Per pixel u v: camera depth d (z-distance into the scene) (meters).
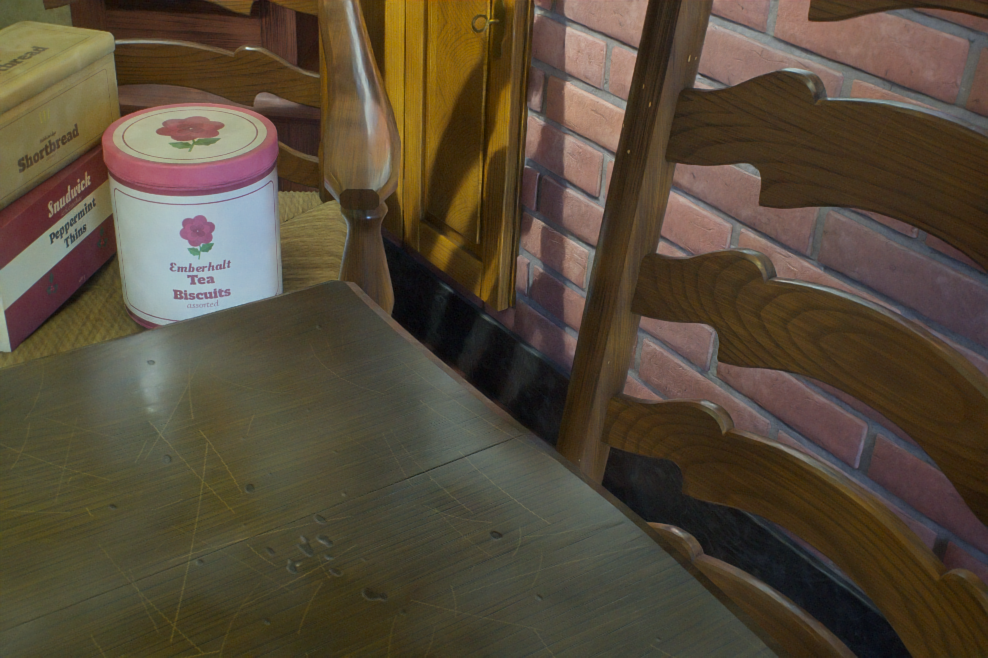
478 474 0.442
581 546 0.411
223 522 0.413
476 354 1.844
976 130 0.579
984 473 0.595
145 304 1.083
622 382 0.781
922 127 0.598
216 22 1.643
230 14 1.635
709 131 0.687
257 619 0.375
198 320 0.525
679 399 0.751
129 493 0.424
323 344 0.513
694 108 0.689
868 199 0.628
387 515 0.420
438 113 1.720
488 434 0.463
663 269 0.730
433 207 1.800
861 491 0.667
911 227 1.140
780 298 0.680
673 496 1.540
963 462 0.605
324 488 0.431
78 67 1.106
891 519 0.651
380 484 0.434
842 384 0.660
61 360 0.493
